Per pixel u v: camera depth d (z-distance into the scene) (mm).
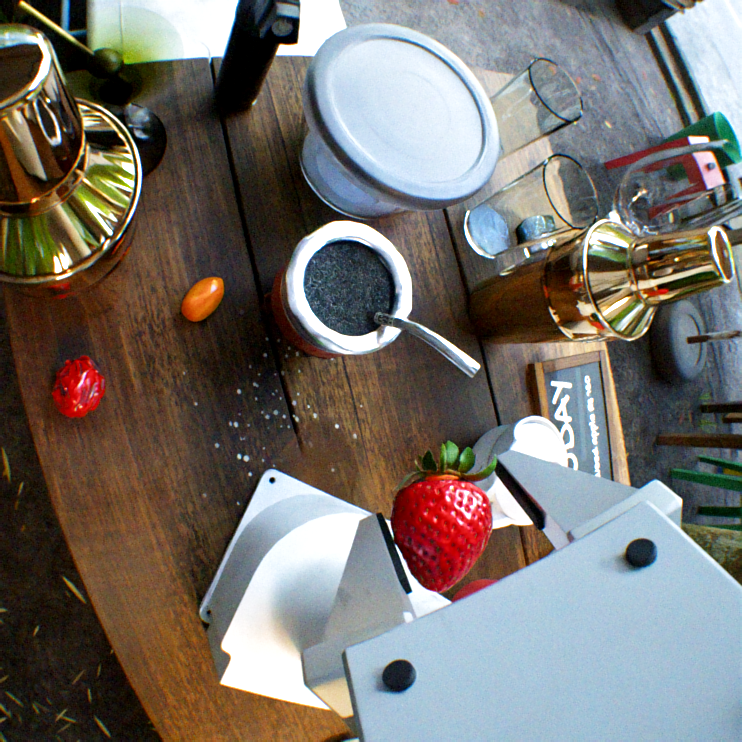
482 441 399
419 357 410
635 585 71
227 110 349
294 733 335
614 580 74
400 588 121
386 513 387
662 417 2024
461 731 61
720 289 2412
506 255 462
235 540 327
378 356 393
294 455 357
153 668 295
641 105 2231
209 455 330
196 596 316
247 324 348
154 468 312
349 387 380
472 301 425
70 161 134
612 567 77
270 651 263
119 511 299
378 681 75
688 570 69
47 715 897
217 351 338
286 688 264
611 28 2229
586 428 488
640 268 272
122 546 297
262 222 358
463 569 133
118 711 988
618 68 2178
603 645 65
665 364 1945
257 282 360
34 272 159
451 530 131
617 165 1928
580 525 109
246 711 321
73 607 982
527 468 143
